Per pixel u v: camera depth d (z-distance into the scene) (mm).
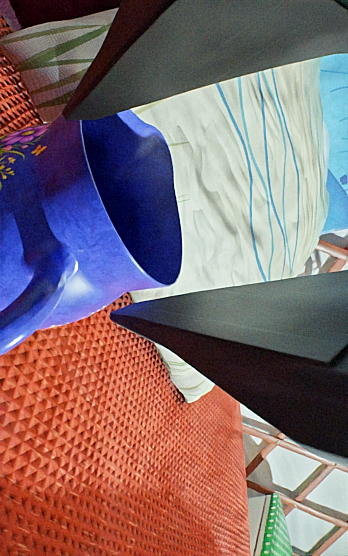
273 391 61
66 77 198
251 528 1291
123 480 284
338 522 1539
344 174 1047
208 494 447
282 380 58
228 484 519
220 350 69
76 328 284
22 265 128
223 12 60
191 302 97
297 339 61
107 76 77
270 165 345
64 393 244
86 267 133
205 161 279
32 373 221
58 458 216
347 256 1255
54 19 276
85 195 115
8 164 127
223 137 282
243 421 1667
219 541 421
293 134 364
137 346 384
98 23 210
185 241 301
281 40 76
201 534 389
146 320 89
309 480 1624
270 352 60
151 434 361
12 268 129
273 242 392
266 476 1688
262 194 353
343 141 982
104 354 312
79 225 121
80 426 249
